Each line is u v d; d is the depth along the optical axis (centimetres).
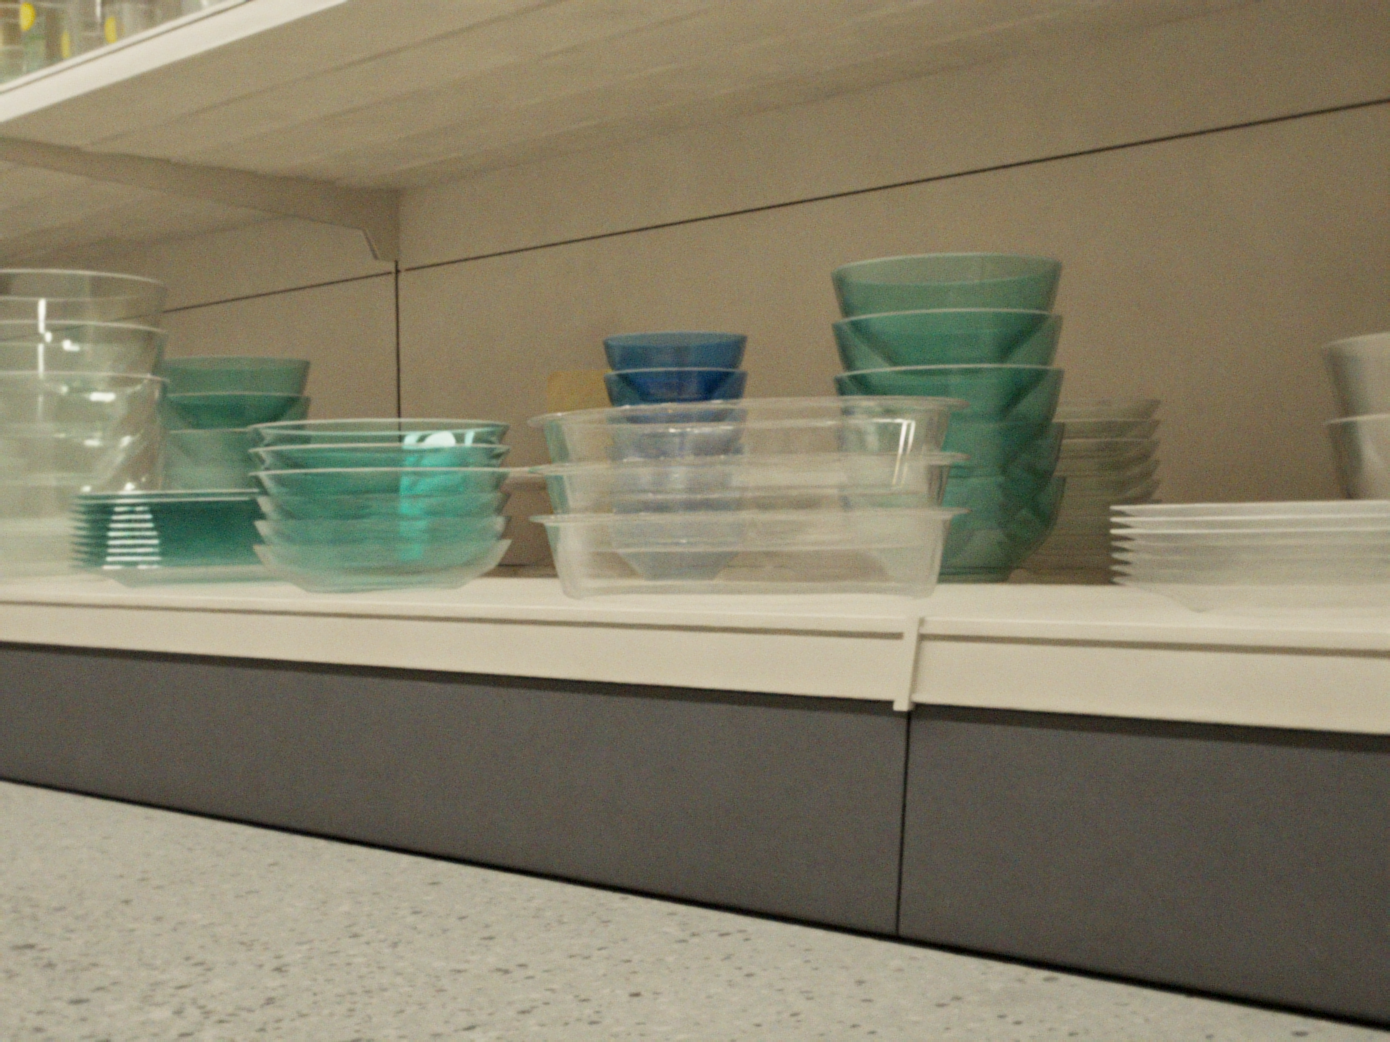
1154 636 84.1
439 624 119.8
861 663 95.5
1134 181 162.6
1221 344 157.1
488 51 165.6
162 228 256.6
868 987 84.1
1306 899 77.9
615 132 201.2
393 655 122.4
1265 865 79.3
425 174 223.3
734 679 101.3
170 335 273.2
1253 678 80.6
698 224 199.0
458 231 226.9
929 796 91.7
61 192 228.3
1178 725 82.8
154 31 165.6
